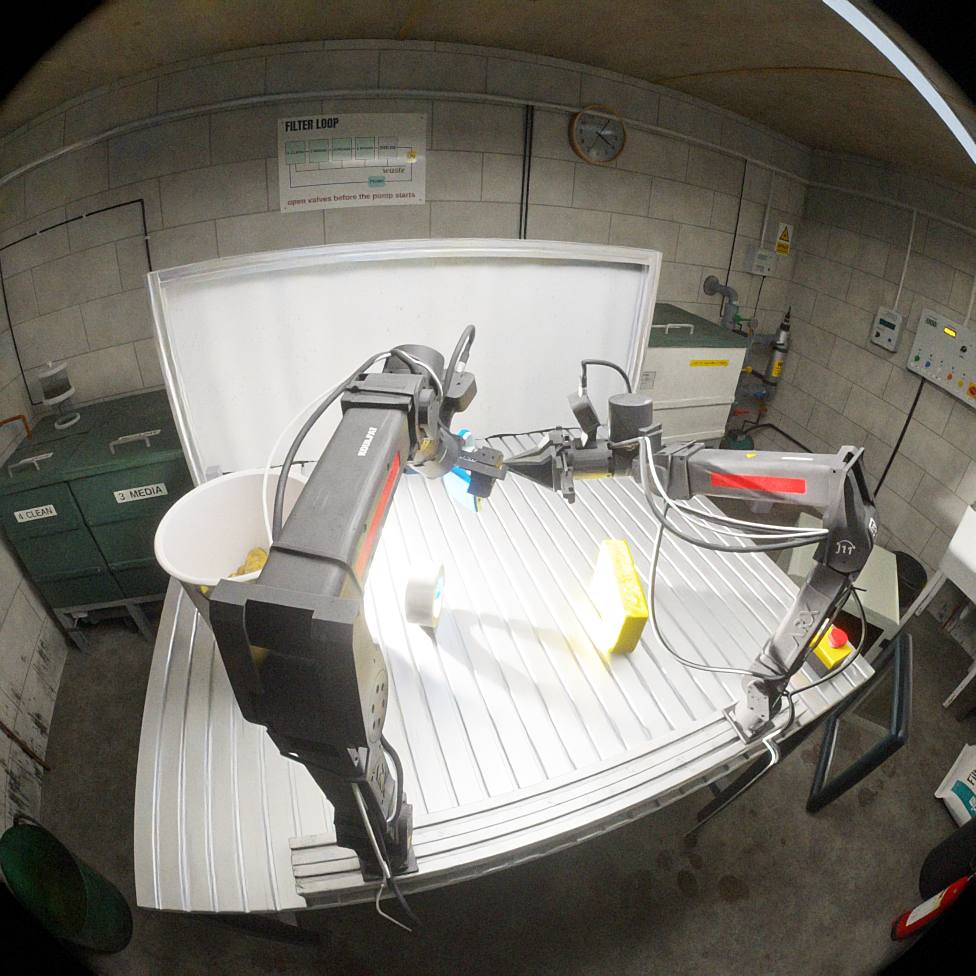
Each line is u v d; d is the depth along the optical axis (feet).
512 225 6.379
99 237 4.390
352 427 1.155
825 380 8.305
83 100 3.108
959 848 2.192
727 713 2.105
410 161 5.394
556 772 2.023
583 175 6.206
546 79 5.169
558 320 4.237
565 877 3.687
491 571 3.169
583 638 2.721
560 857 3.870
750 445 9.726
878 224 6.071
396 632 2.705
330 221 5.543
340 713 0.812
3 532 4.105
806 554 5.002
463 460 1.845
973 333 4.704
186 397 3.434
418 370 1.511
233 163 4.630
